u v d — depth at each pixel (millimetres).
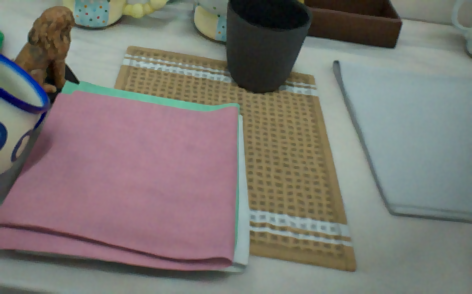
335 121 555
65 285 359
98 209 395
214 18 649
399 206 454
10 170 442
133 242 371
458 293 390
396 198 460
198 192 421
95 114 495
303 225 425
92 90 532
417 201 460
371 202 460
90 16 644
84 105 506
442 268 408
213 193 415
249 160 483
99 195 409
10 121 391
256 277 381
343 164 498
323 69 643
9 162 404
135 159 449
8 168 410
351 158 507
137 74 582
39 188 410
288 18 599
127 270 374
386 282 391
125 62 600
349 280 389
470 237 438
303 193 455
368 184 479
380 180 477
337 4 767
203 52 645
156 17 709
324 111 568
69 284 360
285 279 383
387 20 694
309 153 501
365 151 517
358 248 415
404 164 501
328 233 421
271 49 538
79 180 421
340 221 433
